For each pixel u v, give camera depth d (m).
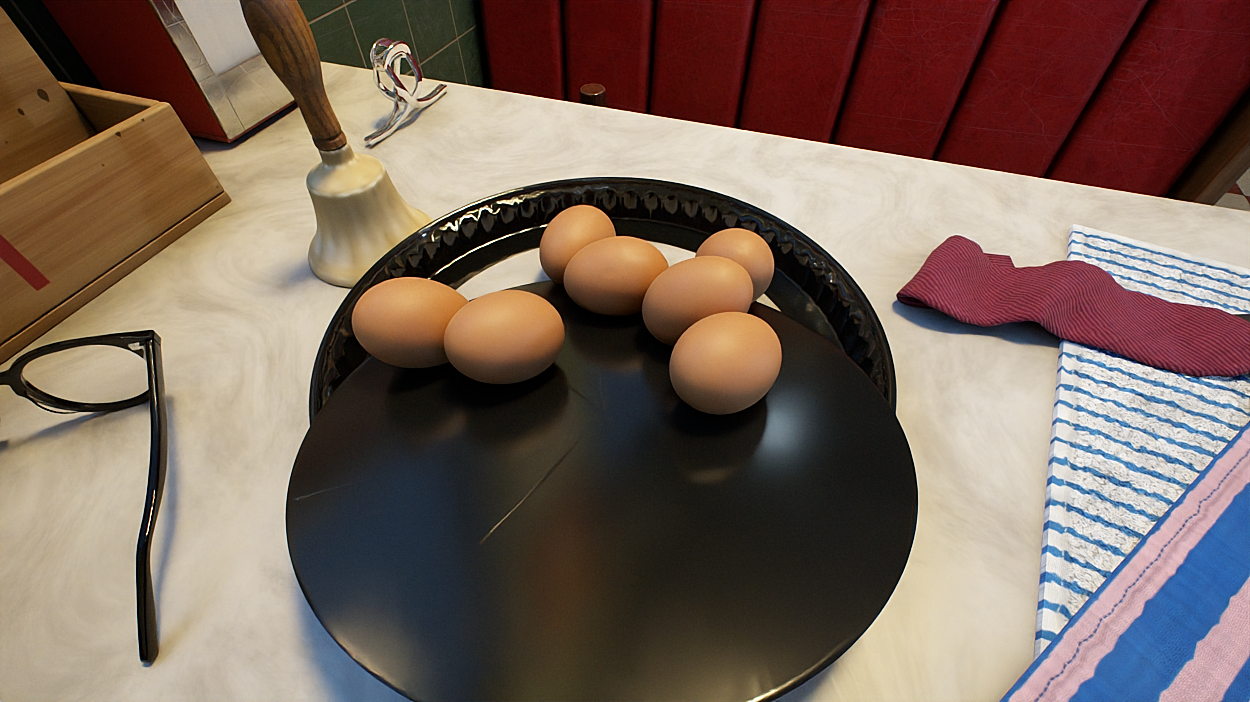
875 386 0.252
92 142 0.311
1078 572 0.218
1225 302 0.315
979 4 0.672
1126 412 0.267
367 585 0.176
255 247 0.361
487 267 0.346
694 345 0.217
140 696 0.197
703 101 0.857
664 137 0.449
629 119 0.469
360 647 0.161
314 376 0.256
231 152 0.439
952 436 0.264
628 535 0.190
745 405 0.224
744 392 0.217
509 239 0.364
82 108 0.364
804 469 0.213
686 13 0.785
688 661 0.157
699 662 0.156
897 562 0.181
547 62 0.899
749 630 0.163
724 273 0.245
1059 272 0.311
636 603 0.171
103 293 0.334
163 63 0.400
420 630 0.165
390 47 0.423
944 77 0.732
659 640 0.161
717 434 0.229
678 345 0.225
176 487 0.250
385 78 0.525
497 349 0.228
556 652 0.159
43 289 0.306
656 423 0.234
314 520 0.197
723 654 0.158
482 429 0.233
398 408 0.244
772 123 0.844
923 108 0.764
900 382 0.285
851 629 0.163
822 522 0.193
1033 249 0.354
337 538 0.191
